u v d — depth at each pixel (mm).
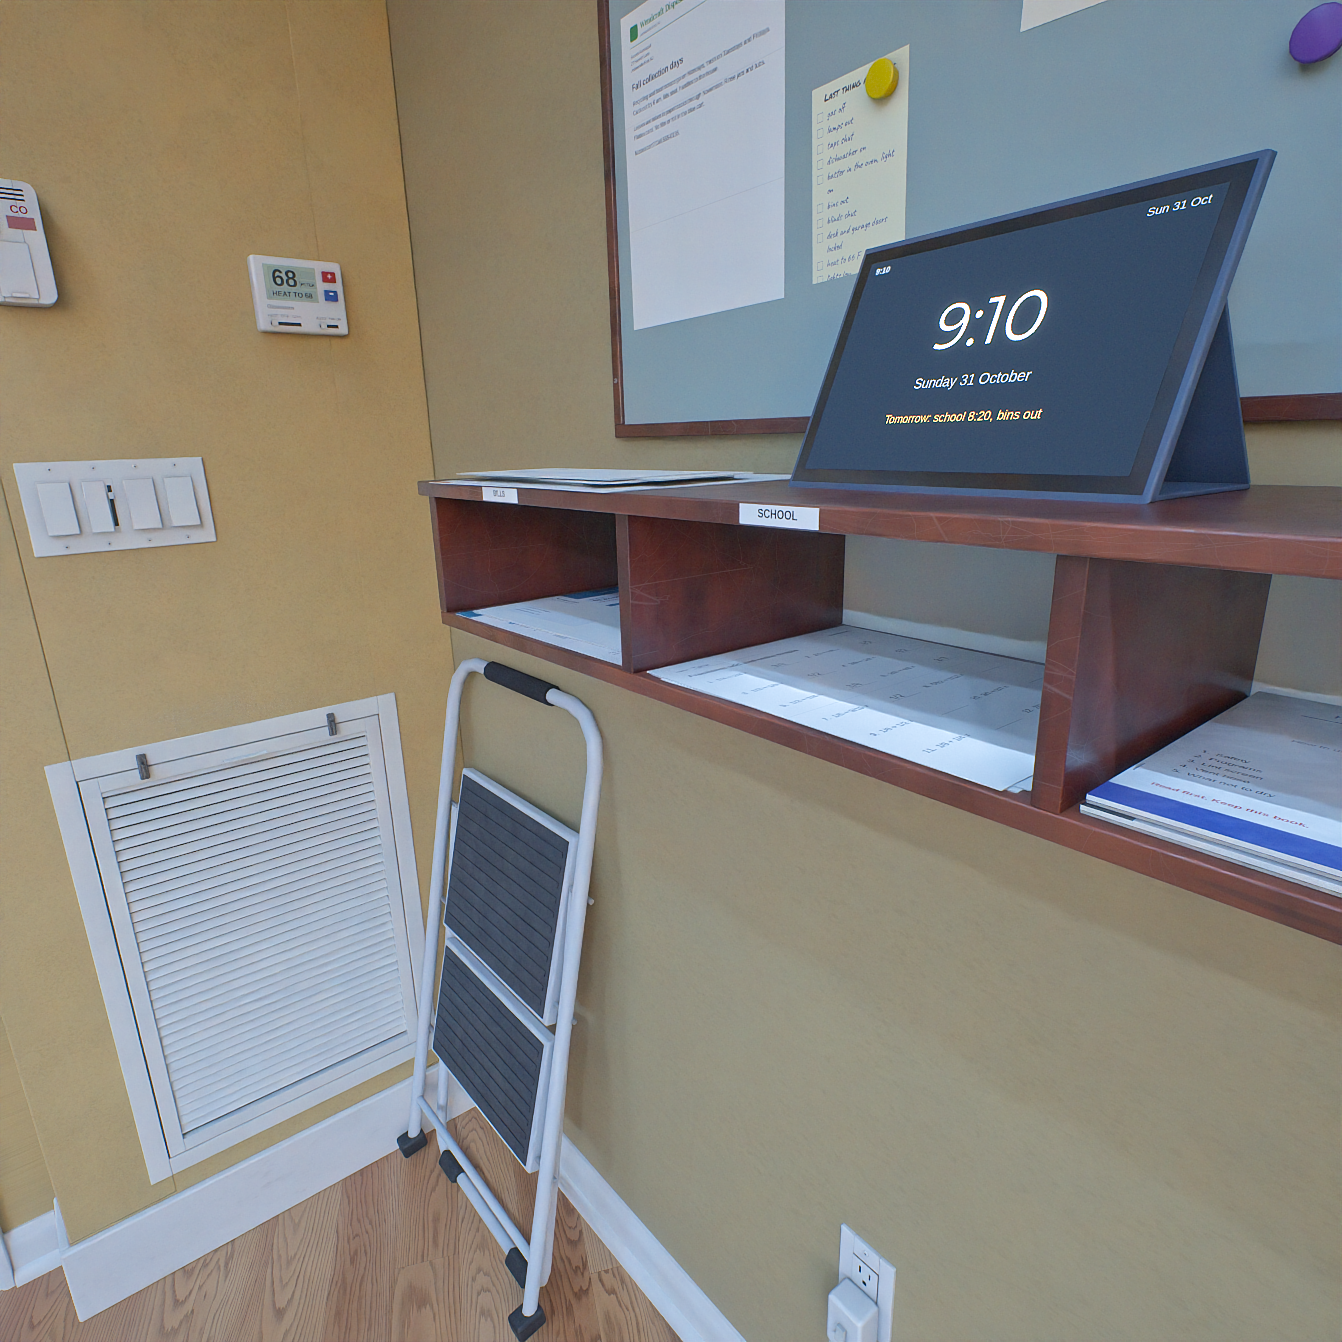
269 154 1118
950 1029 748
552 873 1171
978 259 495
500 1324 1247
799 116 671
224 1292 1306
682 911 1045
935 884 728
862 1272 903
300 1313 1271
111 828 1164
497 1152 1548
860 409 542
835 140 649
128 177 1030
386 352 1265
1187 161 476
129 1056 1238
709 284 784
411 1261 1347
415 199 1219
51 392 1026
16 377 1003
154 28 1016
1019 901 667
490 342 1134
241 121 1091
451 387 1248
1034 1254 725
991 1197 749
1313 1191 540
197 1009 1291
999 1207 745
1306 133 433
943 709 505
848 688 551
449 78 1082
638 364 888
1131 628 375
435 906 1450
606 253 906
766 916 918
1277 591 485
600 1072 1317
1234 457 447
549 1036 1201
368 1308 1276
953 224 590
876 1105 842
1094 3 495
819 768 810
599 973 1252
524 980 1218
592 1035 1313
